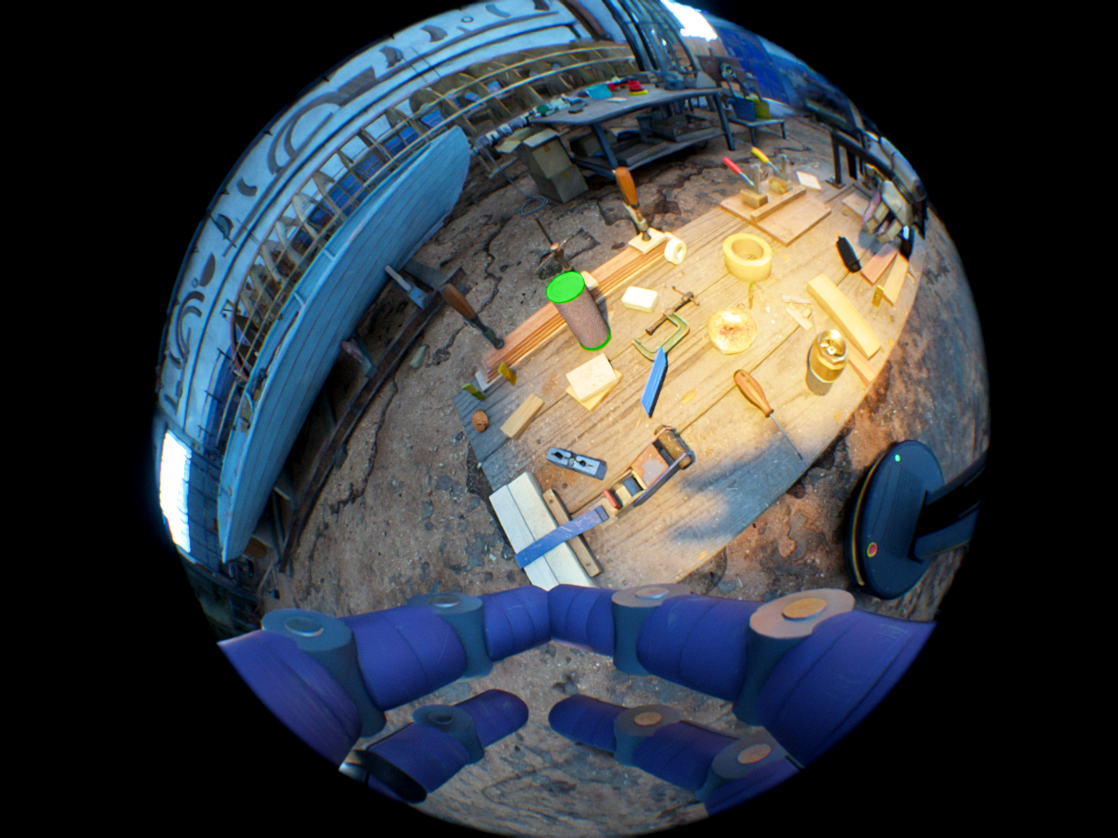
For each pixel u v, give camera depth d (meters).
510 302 2.068
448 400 1.942
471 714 0.067
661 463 0.476
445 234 2.978
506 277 2.199
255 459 1.473
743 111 1.632
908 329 0.976
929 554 0.396
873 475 0.753
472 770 0.907
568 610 0.078
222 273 3.067
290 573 2.029
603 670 1.077
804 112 2.056
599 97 1.692
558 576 0.491
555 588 0.088
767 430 0.490
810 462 0.439
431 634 0.053
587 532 0.543
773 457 0.470
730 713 0.774
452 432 1.833
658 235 0.665
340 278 1.599
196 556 2.369
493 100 2.289
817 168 0.646
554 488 0.596
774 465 0.465
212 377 4.326
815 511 1.011
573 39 3.272
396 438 2.017
